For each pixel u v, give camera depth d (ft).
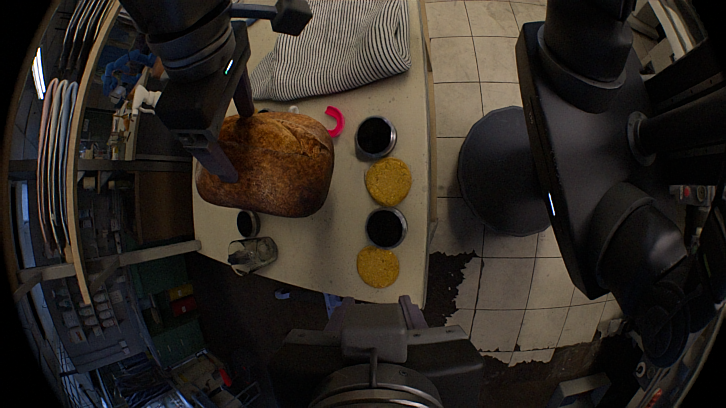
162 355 4.936
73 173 0.510
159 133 4.238
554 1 0.498
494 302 3.776
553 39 0.635
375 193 1.372
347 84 1.337
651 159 0.558
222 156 0.659
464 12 3.692
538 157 0.989
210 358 6.680
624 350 2.329
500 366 3.680
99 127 8.908
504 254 3.720
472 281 3.932
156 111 0.371
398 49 1.234
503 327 3.693
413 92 1.305
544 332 3.358
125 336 4.401
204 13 0.280
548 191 0.951
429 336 0.392
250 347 6.294
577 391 2.454
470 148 3.137
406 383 0.235
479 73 3.729
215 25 0.323
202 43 0.336
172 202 4.804
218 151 0.620
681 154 0.361
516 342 3.579
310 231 1.582
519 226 2.919
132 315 5.077
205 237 2.092
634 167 0.634
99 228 4.312
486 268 3.838
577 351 2.994
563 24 0.525
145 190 3.980
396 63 1.158
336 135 1.443
